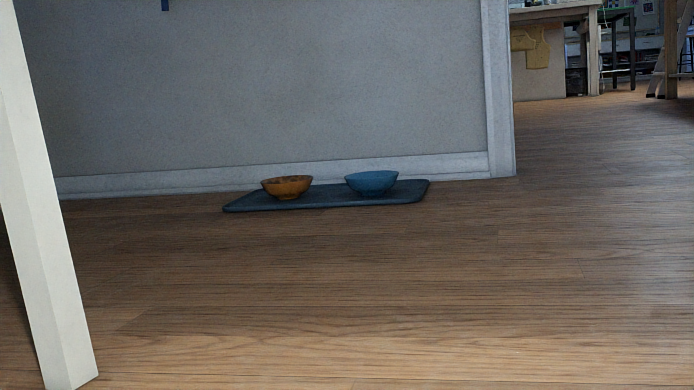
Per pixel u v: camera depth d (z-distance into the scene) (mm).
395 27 1698
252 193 1735
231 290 886
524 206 1282
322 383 576
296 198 1610
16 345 743
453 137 1714
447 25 1667
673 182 1400
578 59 12087
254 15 1781
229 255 1089
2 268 1141
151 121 1911
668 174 1506
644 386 520
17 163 576
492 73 1646
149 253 1158
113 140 1952
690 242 923
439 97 1704
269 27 1777
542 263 884
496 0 1617
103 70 1918
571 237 1009
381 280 871
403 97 1726
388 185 1539
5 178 585
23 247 593
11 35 583
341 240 1127
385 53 1716
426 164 1731
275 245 1133
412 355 619
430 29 1678
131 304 862
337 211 1406
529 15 6356
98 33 1900
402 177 1744
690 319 647
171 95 1881
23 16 1948
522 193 1427
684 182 1388
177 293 894
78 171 1999
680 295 716
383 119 1749
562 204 1269
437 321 702
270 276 938
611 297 729
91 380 627
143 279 984
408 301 776
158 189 1926
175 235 1299
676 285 750
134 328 766
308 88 1782
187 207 1645
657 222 1057
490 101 1658
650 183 1412
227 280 937
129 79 1903
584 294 747
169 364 649
